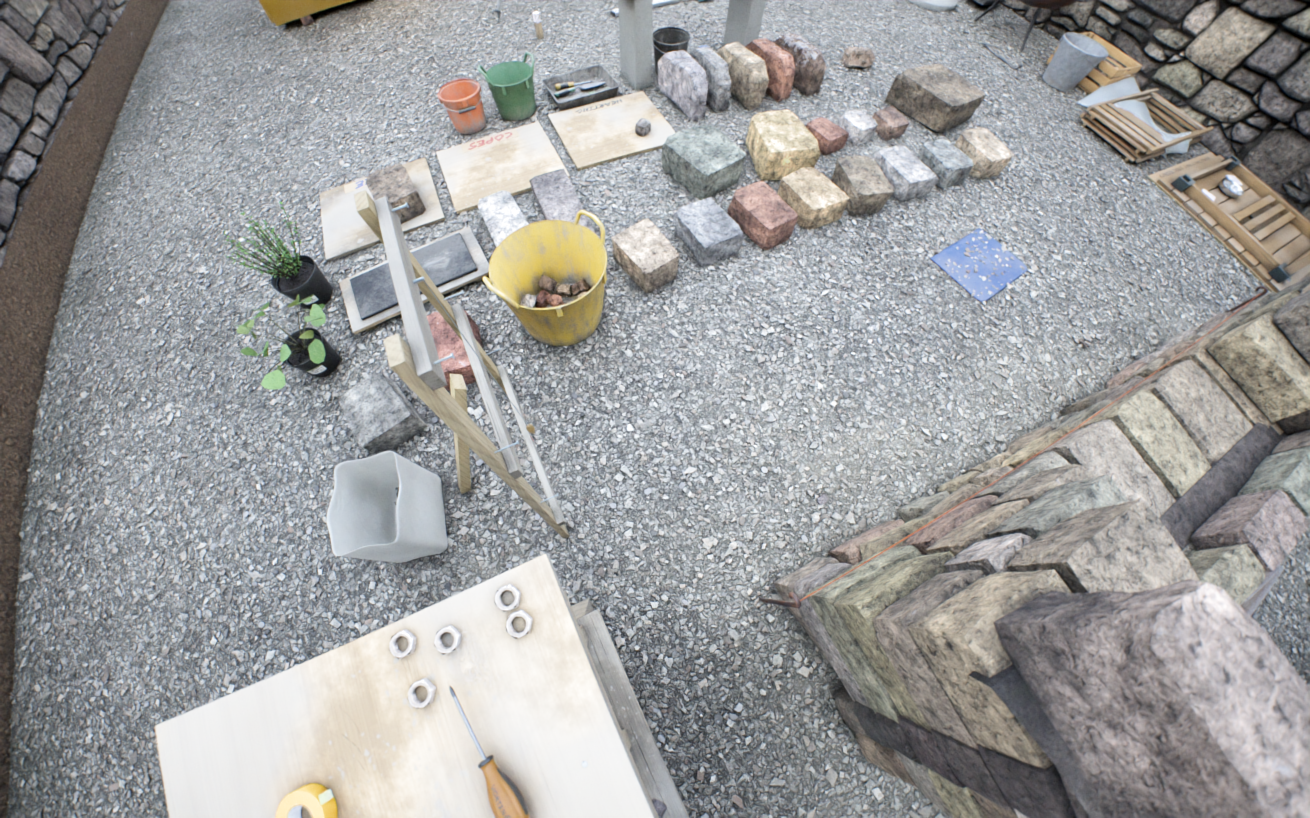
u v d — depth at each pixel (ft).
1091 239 5.865
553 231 4.678
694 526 4.190
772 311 5.238
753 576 4.003
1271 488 2.791
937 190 6.206
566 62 7.588
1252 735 0.868
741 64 6.530
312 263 5.083
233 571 3.946
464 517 4.191
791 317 5.198
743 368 4.913
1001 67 7.916
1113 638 1.162
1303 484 2.677
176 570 3.926
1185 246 5.918
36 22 5.968
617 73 7.415
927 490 4.335
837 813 3.222
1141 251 5.837
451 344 4.560
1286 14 5.444
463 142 6.607
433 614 1.673
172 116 7.398
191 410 4.666
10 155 5.112
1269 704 0.896
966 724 1.805
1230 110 6.596
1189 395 3.460
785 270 5.494
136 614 3.729
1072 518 2.133
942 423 4.635
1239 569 2.441
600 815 1.406
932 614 1.961
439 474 4.382
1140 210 6.236
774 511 4.252
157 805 3.061
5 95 5.121
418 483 3.825
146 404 4.706
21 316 4.745
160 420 4.613
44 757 3.104
